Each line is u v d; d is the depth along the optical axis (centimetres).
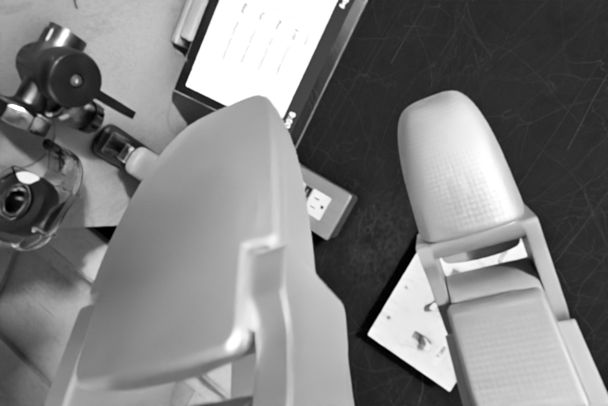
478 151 9.2
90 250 74.2
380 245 59.0
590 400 7.9
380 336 55.1
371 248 59.5
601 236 50.2
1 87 35.1
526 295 8.7
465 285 10.0
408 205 57.9
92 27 39.2
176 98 53.7
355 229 60.3
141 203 5.3
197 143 5.8
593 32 51.1
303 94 49.7
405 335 54.1
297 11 47.4
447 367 52.2
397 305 54.5
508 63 54.2
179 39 47.9
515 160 53.6
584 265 50.7
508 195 9.1
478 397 8.3
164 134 55.3
